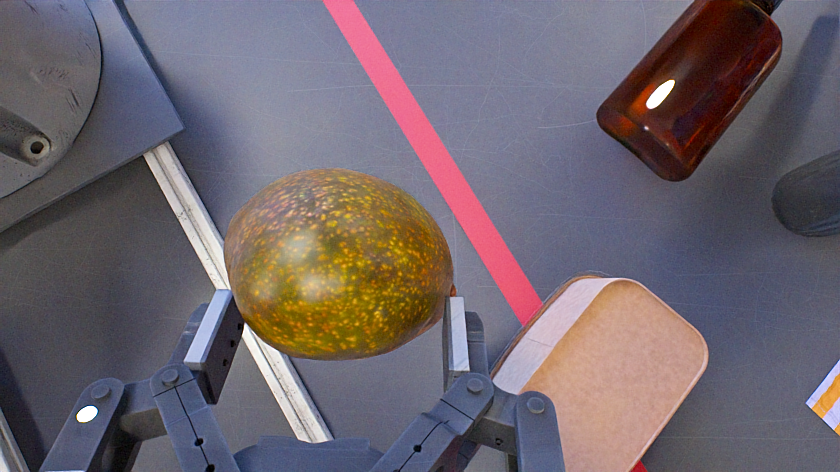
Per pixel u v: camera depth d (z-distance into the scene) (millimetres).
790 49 521
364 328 179
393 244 179
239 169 488
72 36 446
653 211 489
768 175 498
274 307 169
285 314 170
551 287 475
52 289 465
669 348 392
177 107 497
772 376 466
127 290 467
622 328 394
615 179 494
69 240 473
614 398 385
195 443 146
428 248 191
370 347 188
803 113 509
